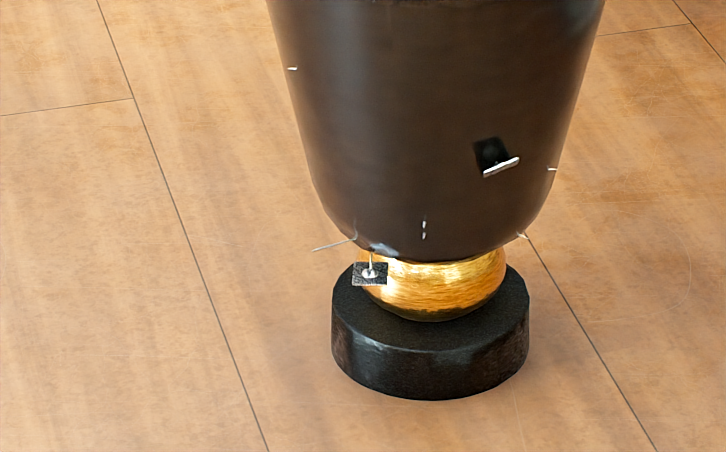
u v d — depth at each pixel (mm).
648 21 1375
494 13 811
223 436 1050
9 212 1212
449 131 877
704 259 1163
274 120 1286
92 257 1175
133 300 1142
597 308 1129
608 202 1209
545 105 886
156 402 1073
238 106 1300
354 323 1055
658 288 1143
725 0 1396
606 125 1275
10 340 1116
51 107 1303
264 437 1049
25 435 1054
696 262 1161
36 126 1285
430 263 984
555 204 1209
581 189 1220
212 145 1265
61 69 1339
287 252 1175
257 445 1045
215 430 1054
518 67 848
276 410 1066
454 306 1027
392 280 1020
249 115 1291
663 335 1110
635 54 1342
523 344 1078
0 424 1061
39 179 1238
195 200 1218
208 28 1378
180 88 1318
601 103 1295
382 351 1046
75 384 1085
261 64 1340
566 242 1178
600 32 1365
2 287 1154
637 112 1286
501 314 1059
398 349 1039
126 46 1361
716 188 1219
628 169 1236
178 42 1364
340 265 1165
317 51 856
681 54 1341
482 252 981
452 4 802
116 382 1086
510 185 928
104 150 1262
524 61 846
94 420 1062
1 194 1227
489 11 809
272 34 1370
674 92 1304
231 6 1401
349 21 824
